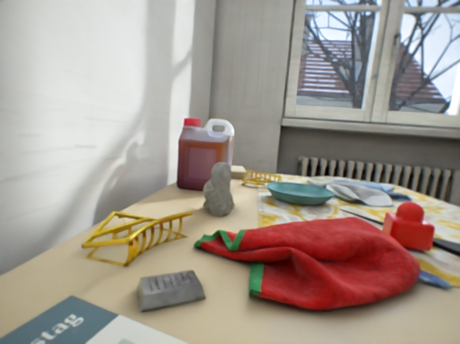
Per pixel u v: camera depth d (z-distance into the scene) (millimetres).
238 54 1175
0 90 237
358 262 263
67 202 338
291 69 1427
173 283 200
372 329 179
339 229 297
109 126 418
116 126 439
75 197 353
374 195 597
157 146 630
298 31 1391
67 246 270
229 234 293
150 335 156
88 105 361
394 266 240
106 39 387
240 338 164
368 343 166
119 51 425
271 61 1160
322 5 1365
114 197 454
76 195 354
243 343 160
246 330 171
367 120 1416
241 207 469
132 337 153
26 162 271
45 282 206
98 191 405
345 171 1291
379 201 559
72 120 333
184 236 319
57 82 302
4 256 256
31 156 277
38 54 273
